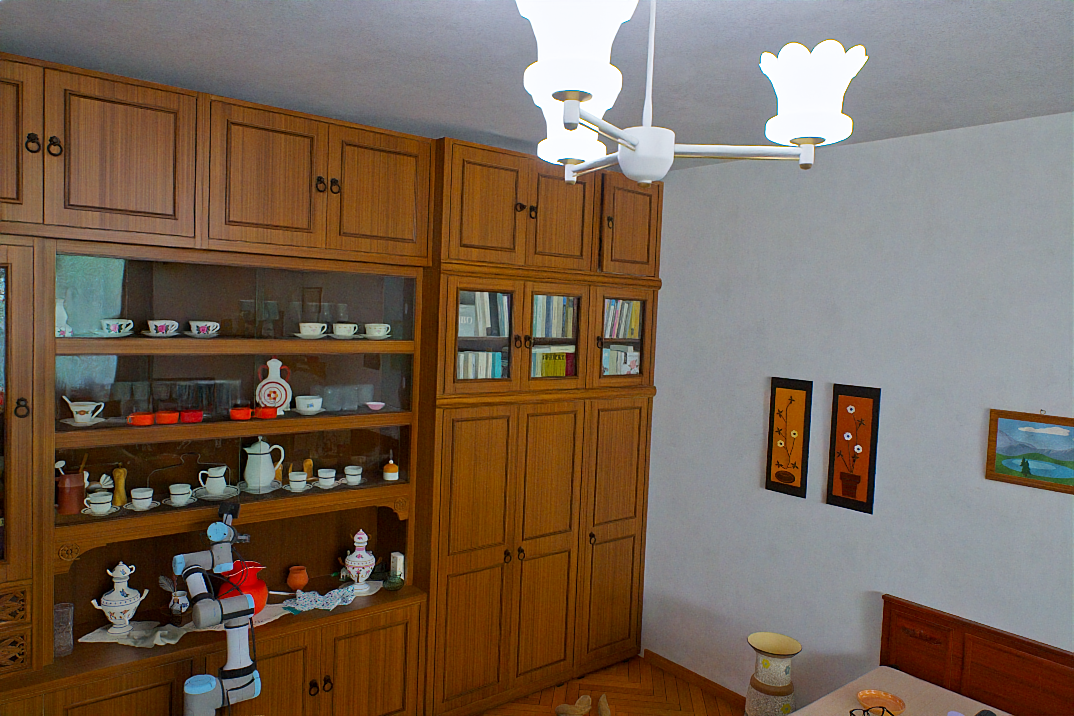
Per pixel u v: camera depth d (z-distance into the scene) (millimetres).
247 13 2038
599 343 3779
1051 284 2677
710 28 2009
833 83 1295
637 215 3865
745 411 3656
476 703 3452
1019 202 2753
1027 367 2736
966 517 2895
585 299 3700
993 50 2083
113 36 2266
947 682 2896
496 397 3383
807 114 1285
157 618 2896
